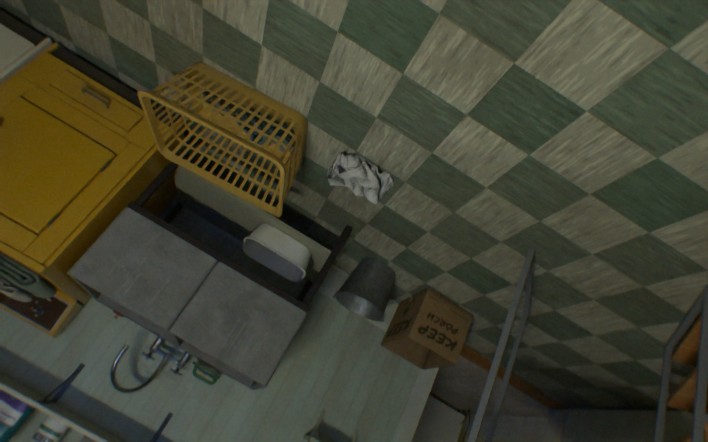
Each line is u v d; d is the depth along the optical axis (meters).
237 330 1.881
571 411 2.842
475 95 1.256
